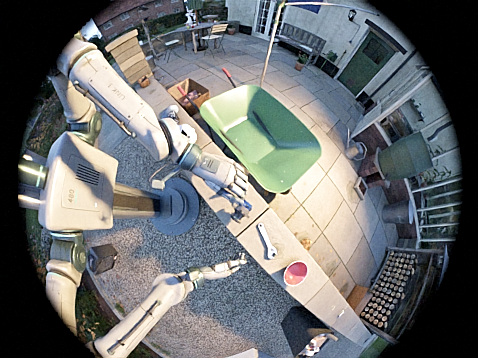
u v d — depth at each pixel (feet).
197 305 2.664
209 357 1.869
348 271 3.452
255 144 3.143
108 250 2.409
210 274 0.873
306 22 3.852
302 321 1.980
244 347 2.203
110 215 0.862
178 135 0.657
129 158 3.567
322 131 4.901
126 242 2.894
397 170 2.409
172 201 2.941
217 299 2.786
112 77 0.258
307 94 5.553
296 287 1.730
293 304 2.834
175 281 0.651
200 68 5.518
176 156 0.707
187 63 5.701
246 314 2.692
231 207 2.006
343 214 4.024
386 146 3.377
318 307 1.600
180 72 5.370
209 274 0.869
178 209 2.909
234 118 3.167
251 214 2.003
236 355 1.978
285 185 2.157
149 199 2.414
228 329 2.469
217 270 0.918
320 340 1.223
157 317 0.395
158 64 5.767
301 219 3.864
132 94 0.392
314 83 6.080
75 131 0.437
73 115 0.312
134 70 2.159
